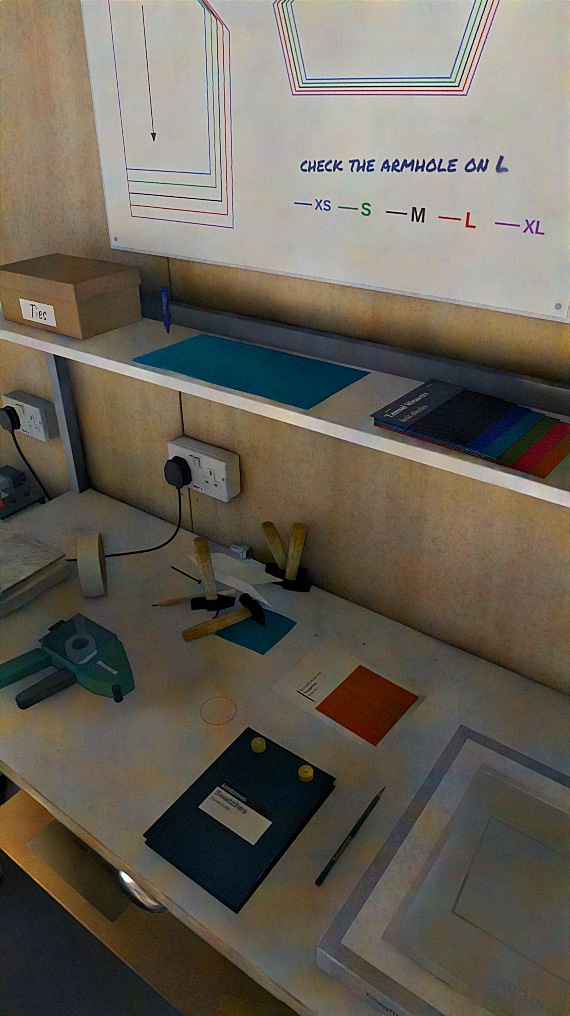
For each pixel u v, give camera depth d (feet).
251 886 2.553
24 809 5.441
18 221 4.428
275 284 3.438
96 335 3.617
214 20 2.976
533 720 3.296
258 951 2.411
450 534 3.470
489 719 3.306
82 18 3.416
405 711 3.349
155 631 3.868
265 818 2.797
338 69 2.753
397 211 2.874
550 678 3.486
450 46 2.471
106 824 2.844
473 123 2.544
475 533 3.377
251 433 4.003
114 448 4.891
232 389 2.954
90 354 3.371
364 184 2.907
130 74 3.370
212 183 3.369
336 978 2.296
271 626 3.894
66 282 3.418
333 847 2.752
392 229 2.922
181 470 4.191
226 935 2.459
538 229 2.574
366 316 3.210
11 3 3.650
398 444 2.512
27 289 3.624
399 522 3.634
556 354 2.762
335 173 2.963
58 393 4.762
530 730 3.245
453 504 3.380
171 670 3.608
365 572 3.944
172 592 4.166
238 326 3.540
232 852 2.671
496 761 2.904
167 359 3.266
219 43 3.011
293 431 3.800
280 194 3.170
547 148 2.433
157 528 4.770
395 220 2.896
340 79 2.766
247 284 3.543
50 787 2.998
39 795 2.984
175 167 3.460
